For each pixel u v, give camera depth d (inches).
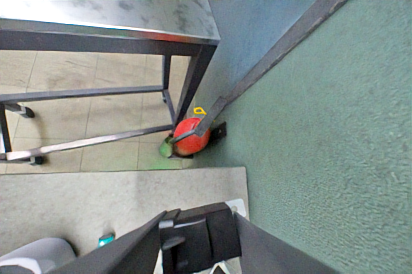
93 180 5.97
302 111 5.90
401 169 3.33
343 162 4.47
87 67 34.83
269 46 9.68
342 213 4.43
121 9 7.43
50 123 29.89
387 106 3.59
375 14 3.83
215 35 9.97
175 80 44.39
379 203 3.66
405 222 3.22
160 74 42.66
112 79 36.76
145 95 39.59
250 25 12.00
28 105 28.89
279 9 8.89
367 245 3.83
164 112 40.96
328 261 4.72
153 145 37.97
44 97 24.33
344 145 4.46
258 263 2.29
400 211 3.31
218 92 18.61
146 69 41.12
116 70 37.59
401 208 3.29
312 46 5.57
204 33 9.58
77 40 7.25
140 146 36.58
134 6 7.78
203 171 8.14
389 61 3.57
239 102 10.93
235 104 11.53
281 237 6.64
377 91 3.78
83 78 34.03
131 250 1.97
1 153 20.42
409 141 3.23
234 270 7.26
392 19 3.52
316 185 5.24
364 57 4.05
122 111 36.34
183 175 7.62
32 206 5.06
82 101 33.09
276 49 7.15
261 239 2.35
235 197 8.69
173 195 7.21
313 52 5.52
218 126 14.15
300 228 5.75
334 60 4.81
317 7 5.20
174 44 9.44
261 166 8.22
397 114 3.42
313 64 5.51
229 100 12.15
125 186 6.42
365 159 3.97
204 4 10.12
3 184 4.85
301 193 5.79
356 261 4.03
